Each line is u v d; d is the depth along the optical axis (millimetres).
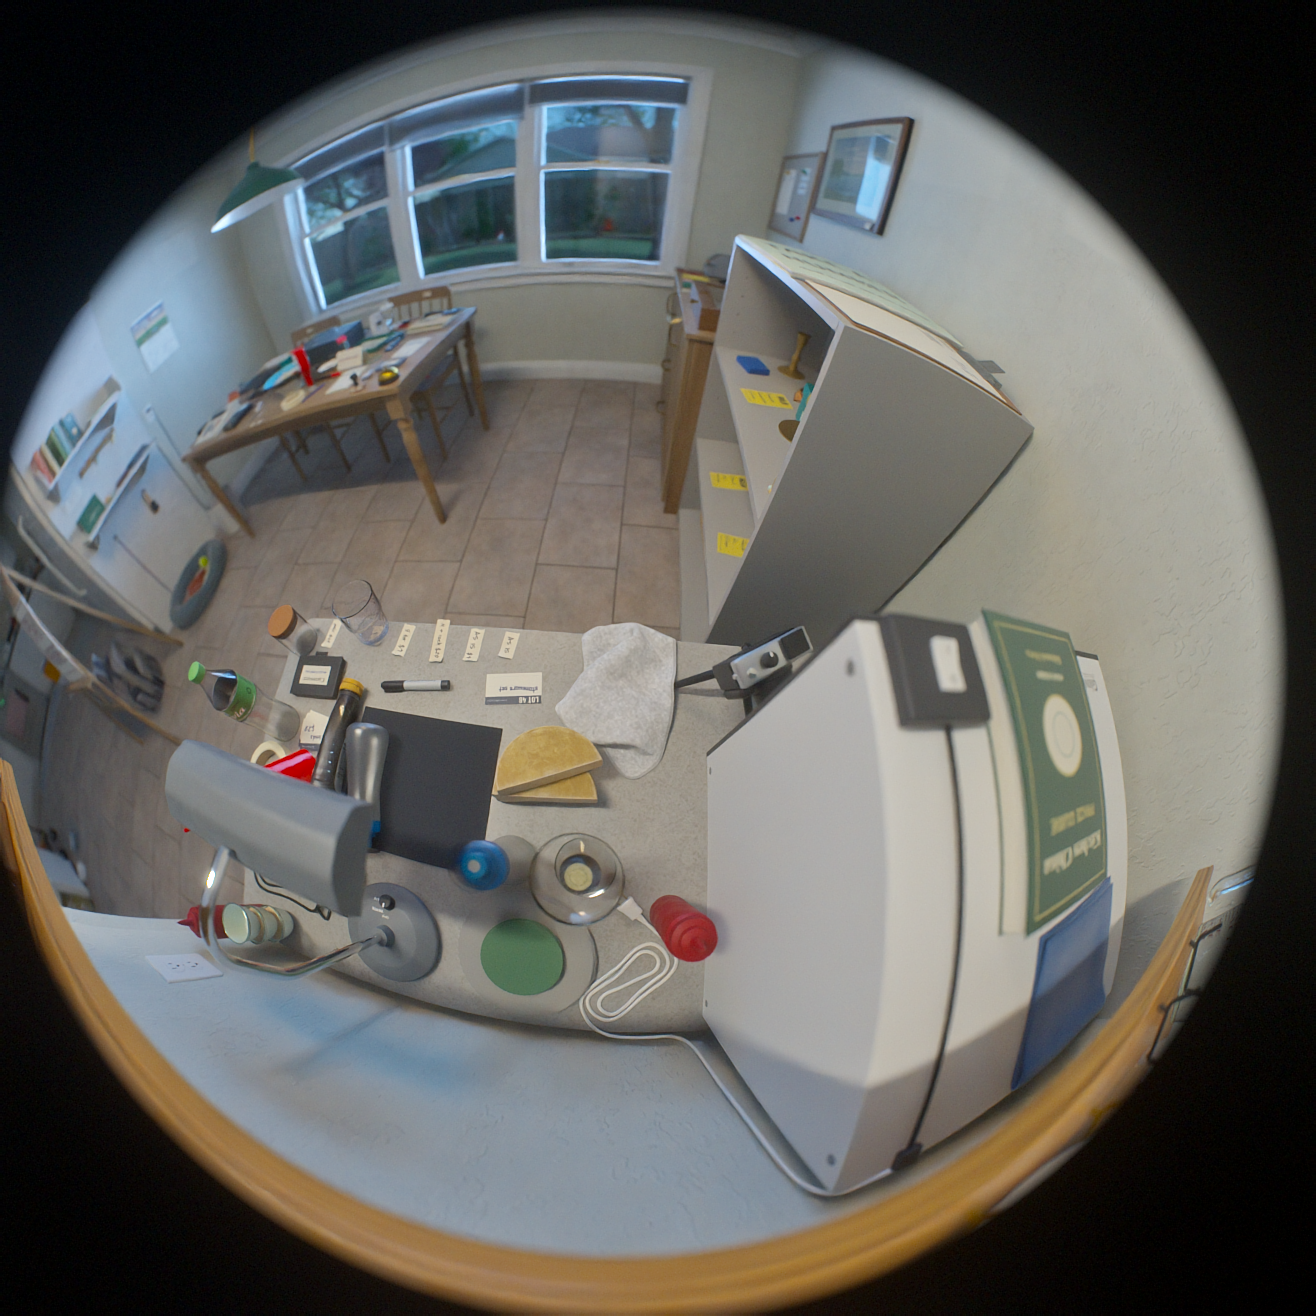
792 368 928
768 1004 260
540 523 1702
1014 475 392
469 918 460
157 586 1202
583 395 2176
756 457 734
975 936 147
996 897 156
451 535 1655
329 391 990
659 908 448
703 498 1188
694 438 1334
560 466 1870
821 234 760
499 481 1807
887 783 186
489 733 581
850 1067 133
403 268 1389
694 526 1633
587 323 1908
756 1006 281
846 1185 69
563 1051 374
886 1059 119
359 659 615
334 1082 168
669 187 1072
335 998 341
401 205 958
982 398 316
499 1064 314
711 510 1169
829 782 244
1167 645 150
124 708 766
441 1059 291
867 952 164
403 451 1909
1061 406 253
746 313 863
